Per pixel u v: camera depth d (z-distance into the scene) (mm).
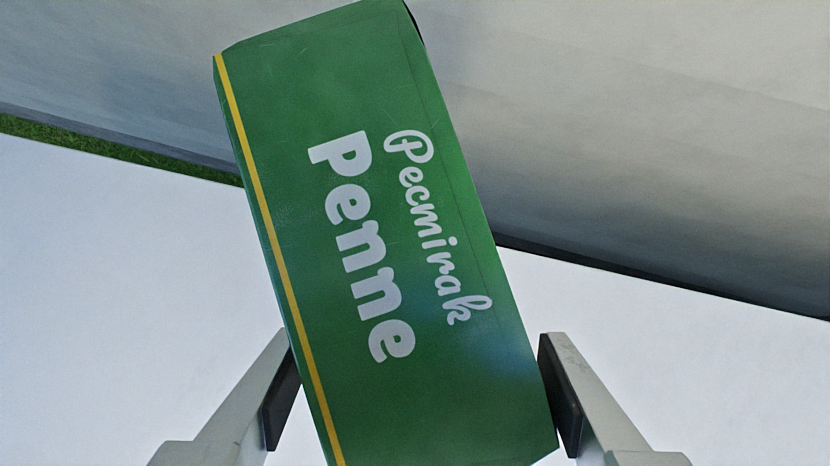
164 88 804
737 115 450
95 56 734
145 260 405
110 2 561
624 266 1201
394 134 112
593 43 397
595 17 370
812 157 481
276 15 487
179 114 927
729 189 602
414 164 111
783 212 641
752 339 408
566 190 776
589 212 839
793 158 491
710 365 402
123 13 577
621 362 400
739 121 457
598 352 401
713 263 948
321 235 110
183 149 1225
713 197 651
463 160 111
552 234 1063
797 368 404
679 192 663
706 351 404
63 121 1278
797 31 334
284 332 127
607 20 369
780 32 339
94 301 397
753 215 671
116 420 379
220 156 1181
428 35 455
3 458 370
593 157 614
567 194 790
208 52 613
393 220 110
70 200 413
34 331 390
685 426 391
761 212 657
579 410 99
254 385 105
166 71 719
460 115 600
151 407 381
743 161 535
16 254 403
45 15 632
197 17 543
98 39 677
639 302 411
